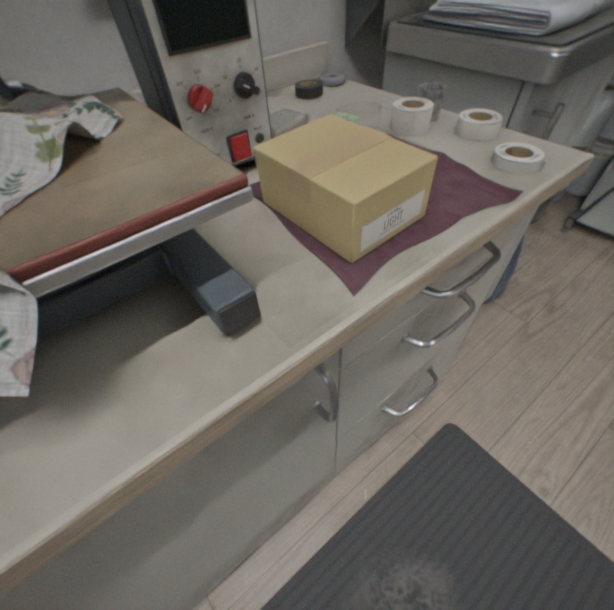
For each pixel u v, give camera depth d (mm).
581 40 534
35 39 510
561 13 536
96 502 233
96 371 299
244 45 414
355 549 881
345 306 335
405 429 1082
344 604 813
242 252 396
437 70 683
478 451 1024
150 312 341
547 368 1200
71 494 235
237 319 295
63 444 258
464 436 1055
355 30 778
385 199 342
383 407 782
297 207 396
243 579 856
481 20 607
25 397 286
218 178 242
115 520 338
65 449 256
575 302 1387
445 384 1176
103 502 235
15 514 230
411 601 812
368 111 655
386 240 391
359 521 920
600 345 1252
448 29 626
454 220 413
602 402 1113
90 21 534
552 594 814
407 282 353
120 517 341
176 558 508
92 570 368
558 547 870
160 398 279
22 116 253
